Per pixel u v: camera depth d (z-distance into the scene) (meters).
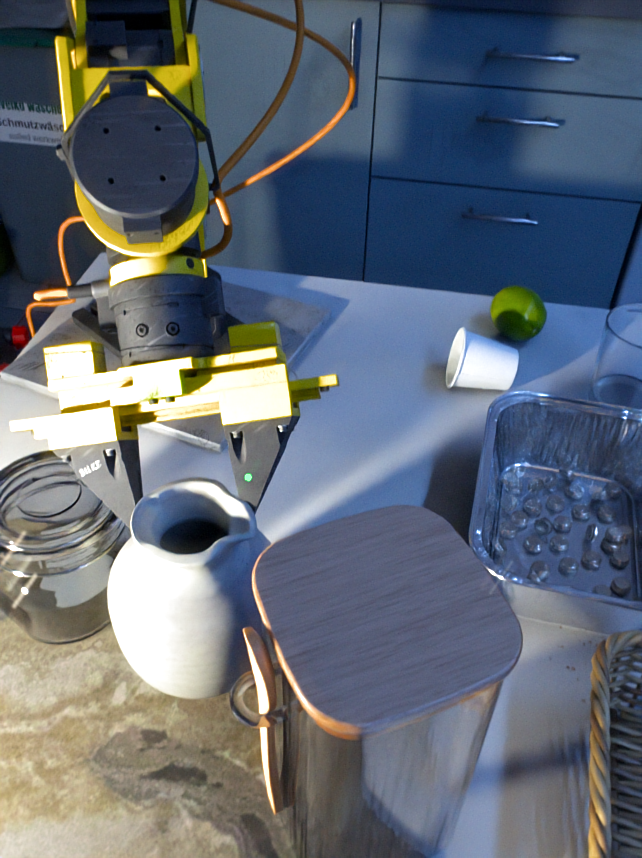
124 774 0.492
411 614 0.350
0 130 2.003
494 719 0.530
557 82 1.577
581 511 0.668
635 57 1.524
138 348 0.458
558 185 1.712
